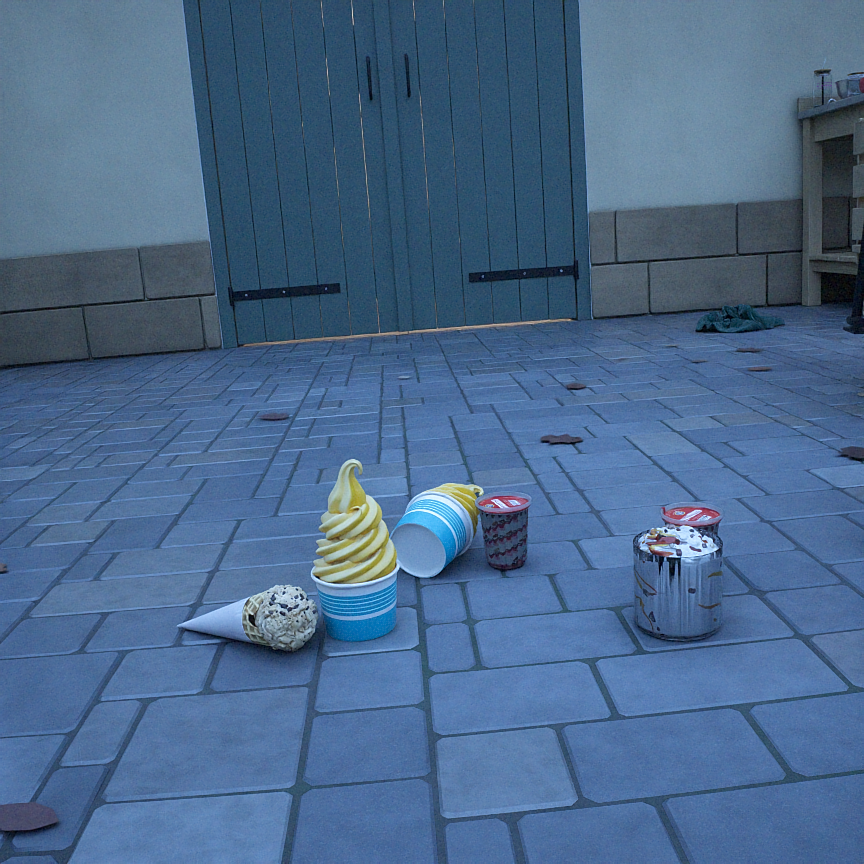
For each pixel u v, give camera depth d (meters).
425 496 1.059
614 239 3.586
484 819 0.595
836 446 1.452
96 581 1.090
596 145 3.511
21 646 0.914
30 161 3.400
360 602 0.862
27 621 0.979
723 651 0.798
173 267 3.511
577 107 3.478
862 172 1.911
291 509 1.332
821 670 0.748
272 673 0.822
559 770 0.639
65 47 3.311
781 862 0.524
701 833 0.558
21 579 1.112
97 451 1.843
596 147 3.513
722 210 3.581
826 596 0.893
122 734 0.730
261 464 1.626
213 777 0.661
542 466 1.469
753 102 3.505
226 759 0.684
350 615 0.866
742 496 1.237
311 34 3.364
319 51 3.380
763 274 3.650
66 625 0.962
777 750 0.643
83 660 0.873
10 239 3.464
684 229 3.590
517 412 1.918
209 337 3.582
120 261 3.492
